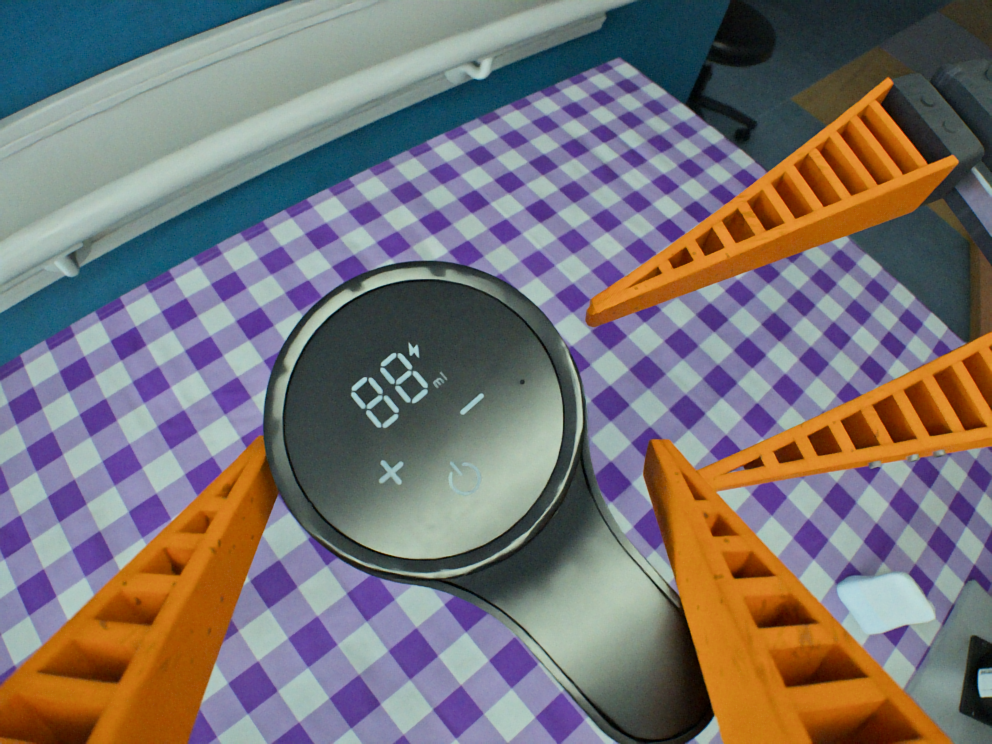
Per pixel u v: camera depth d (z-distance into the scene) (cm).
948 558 52.6
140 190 57.8
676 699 8.6
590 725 42.6
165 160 59.1
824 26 266.3
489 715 42.2
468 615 45.7
